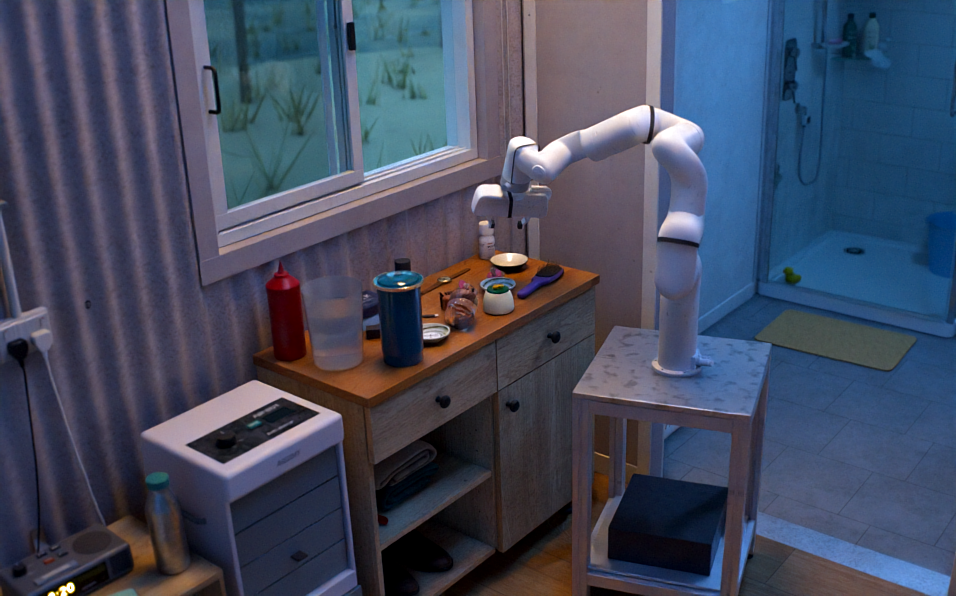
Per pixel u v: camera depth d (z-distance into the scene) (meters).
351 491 2.510
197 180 2.341
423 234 2.985
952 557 2.980
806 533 3.127
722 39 4.098
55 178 2.073
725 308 4.629
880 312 4.501
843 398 3.901
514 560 3.069
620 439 3.023
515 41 3.126
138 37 2.157
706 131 4.154
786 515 3.220
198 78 2.326
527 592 2.930
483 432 2.813
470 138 3.108
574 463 2.656
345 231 2.737
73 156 2.100
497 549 3.121
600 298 3.269
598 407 2.575
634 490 2.933
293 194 2.628
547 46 3.092
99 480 2.319
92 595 2.064
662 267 2.482
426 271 3.030
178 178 2.306
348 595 2.475
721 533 2.879
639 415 2.544
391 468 2.672
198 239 2.379
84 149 2.109
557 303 2.857
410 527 2.616
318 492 2.351
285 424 2.286
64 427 2.210
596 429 3.451
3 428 2.108
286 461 2.221
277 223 2.601
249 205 2.529
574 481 2.676
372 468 2.450
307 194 2.665
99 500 2.335
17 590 1.974
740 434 2.476
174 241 2.351
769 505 3.274
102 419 2.287
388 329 2.451
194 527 2.243
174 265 2.366
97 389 2.264
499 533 2.919
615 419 3.008
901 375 4.053
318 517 2.369
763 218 4.717
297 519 2.317
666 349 2.635
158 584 2.096
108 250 2.221
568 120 3.131
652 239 3.070
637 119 2.505
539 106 3.180
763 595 2.875
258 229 2.558
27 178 2.040
